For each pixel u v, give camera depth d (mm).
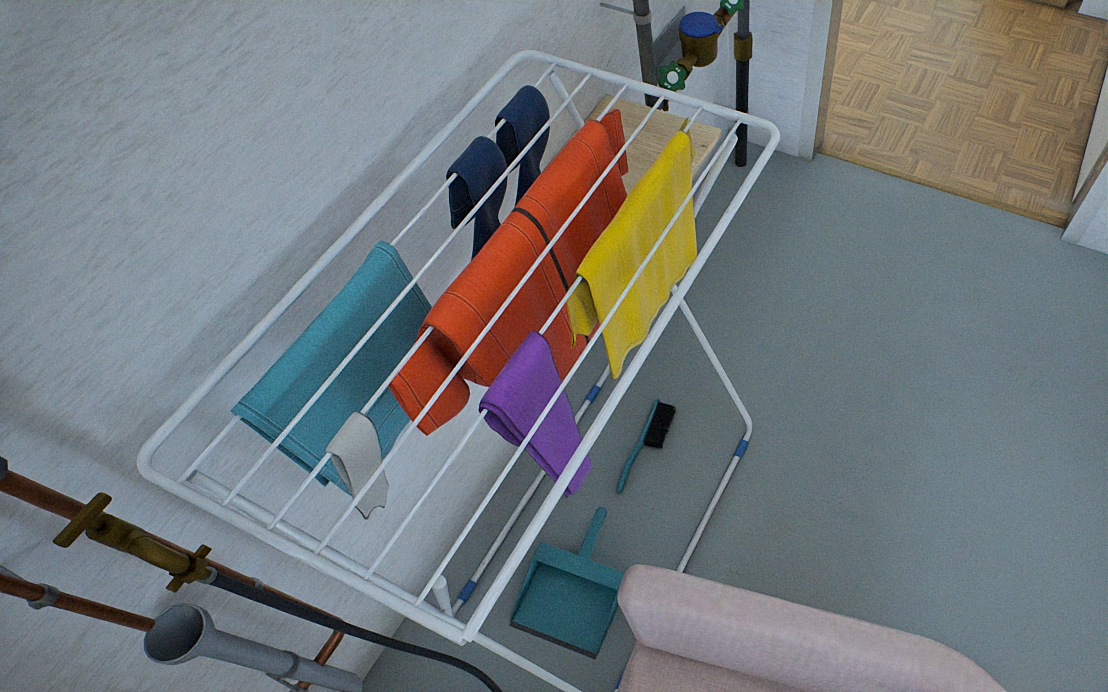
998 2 2760
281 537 755
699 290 2110
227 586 875
